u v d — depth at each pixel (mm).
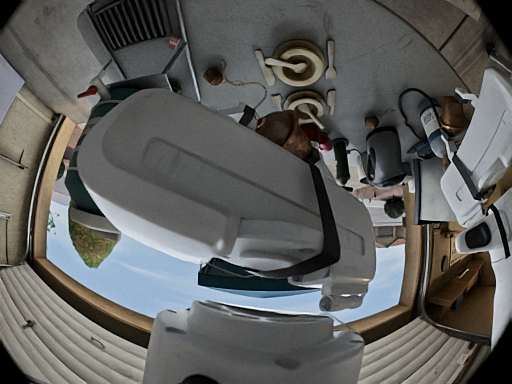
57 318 388
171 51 294
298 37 252
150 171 50
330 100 419
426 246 1052
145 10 163
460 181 92
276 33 251
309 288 2198
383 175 475
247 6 192
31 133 784
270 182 77
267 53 308
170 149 62
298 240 51
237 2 183
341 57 275
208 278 2164
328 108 463
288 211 77
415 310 867
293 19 211
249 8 197
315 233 55
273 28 240
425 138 415
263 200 73
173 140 62
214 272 3093
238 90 440
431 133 272
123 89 229
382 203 5177
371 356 568
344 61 283
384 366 408
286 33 248
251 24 235
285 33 248
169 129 64
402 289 1166
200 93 454
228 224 51
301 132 131
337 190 107
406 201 1446
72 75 735
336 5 153
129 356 509
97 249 2434
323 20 197
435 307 739
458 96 64
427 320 612
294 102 425
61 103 1015
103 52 233
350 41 225
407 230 1361
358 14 154
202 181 62
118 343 574
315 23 209
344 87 364
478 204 60
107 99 212
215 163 67
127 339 743
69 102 1060
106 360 368
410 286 1064
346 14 165
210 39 272
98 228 196
